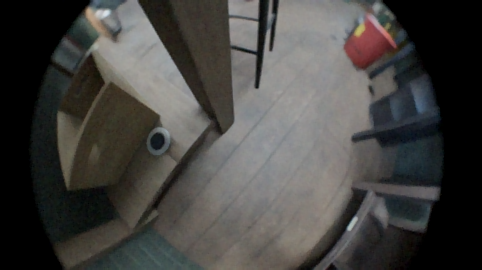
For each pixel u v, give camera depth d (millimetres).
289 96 549
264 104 544
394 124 246
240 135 532
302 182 513
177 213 503
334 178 514
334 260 313
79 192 246
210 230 497
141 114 263
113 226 250
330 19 650
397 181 349
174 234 493
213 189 513
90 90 265
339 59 582
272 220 500
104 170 235
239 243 490
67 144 166
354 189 486
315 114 541
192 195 511
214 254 485
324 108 545
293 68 565
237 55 571
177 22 70
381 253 250
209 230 497
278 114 541
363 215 335
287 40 587
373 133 370
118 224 274
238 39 584
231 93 293
